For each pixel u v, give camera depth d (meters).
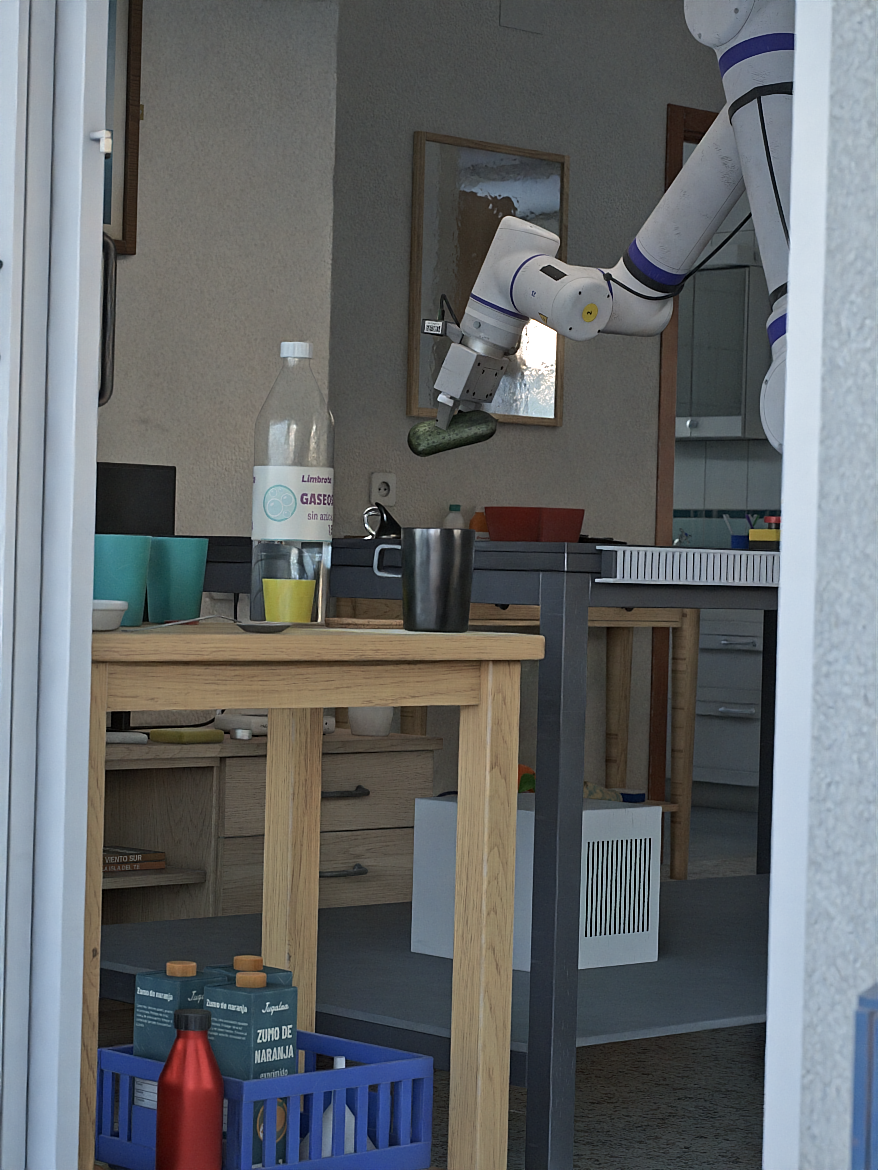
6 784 2.514
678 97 8.131
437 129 7.498
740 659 10.032
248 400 5.524
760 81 4.117
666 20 8.088
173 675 2.873
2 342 2.512
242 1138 3.015
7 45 2.513
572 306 4.459
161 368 5.379
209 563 4.051
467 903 3.175
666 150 8.095
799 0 1.746
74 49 2.524
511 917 3.186
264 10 5.527
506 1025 3.185
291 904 3.391
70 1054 2.531
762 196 4.096
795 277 1.746
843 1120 1.710
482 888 3.159
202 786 5.034
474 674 3.159
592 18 7.884
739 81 4.137
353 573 3.829
